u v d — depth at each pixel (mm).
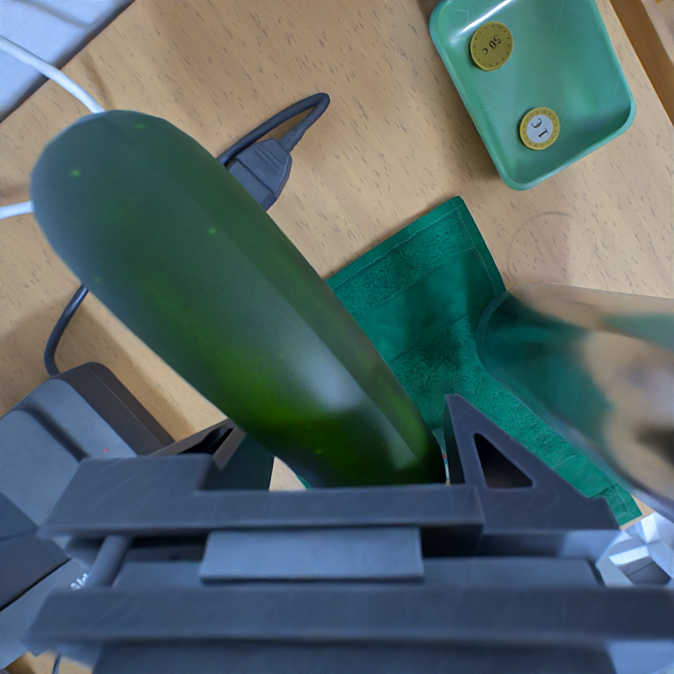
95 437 236
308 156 242
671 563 904
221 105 237
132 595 66
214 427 116
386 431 103
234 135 240
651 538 961
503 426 271
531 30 222
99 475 86
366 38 228
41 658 322
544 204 245
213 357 86
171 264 80
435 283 252
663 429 102
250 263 84
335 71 232
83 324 265
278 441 97
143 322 85
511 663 57
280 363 87
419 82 233
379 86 233
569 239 250
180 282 81
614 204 245
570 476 278
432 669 58
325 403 92
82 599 67
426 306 255
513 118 231
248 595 64
